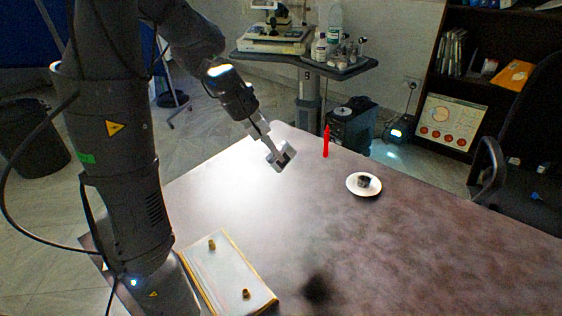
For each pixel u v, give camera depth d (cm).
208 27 50.4
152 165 37.6
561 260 71.5
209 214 86.3
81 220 183.3
